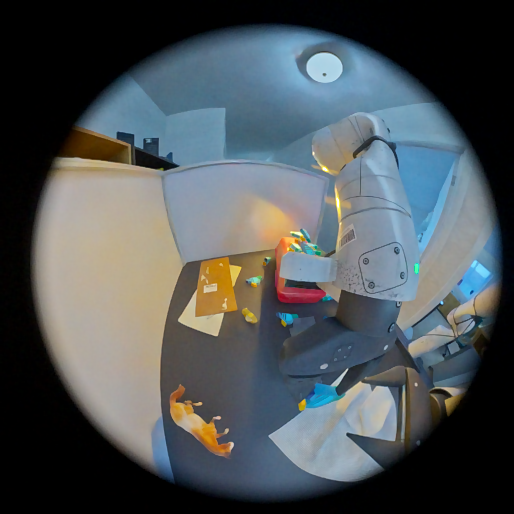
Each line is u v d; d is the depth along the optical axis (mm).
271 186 583
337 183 67
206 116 399
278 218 737
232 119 634
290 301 446
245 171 480
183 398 108
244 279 597
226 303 460
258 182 545
